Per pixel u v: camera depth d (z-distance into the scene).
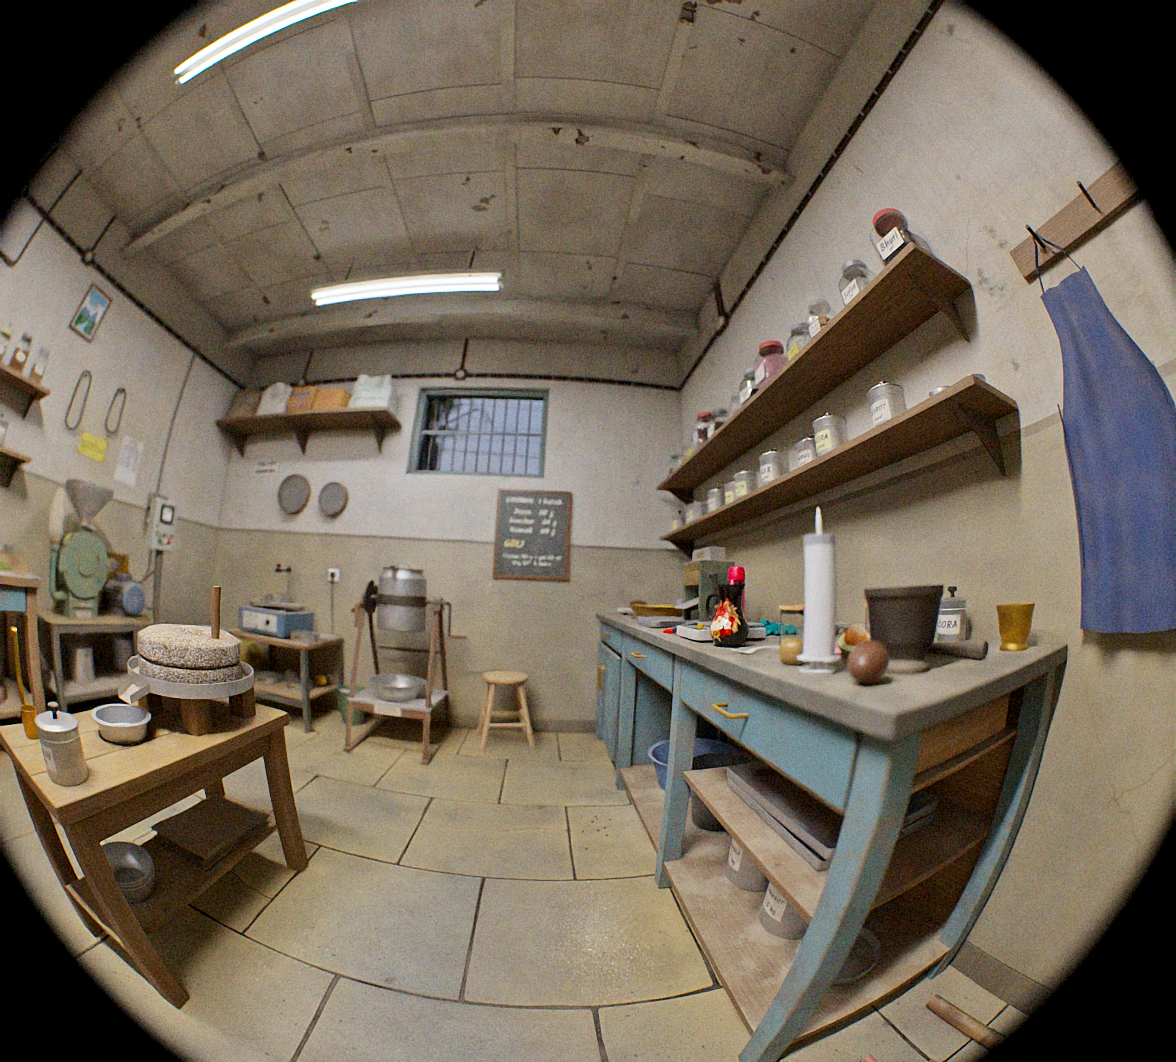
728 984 0.446
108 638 1.292
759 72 0.742
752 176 1.218
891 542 0.964
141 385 1.483
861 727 0.351
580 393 2.968
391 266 2.048
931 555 0.803
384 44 0.589
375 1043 0.263
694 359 2.701
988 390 0.480
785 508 1.585
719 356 2.257
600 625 2.757
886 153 0.628
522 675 2.471
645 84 0.919
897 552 0.937
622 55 0.778
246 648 2.238
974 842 0.370
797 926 0.548
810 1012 0.251
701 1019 0.411
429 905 0.816
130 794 0.297
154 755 0.424
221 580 2.516
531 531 2.787
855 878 0.299
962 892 0.368
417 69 0.766
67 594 0.836
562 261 2.128
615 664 1.965
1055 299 0.290
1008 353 0.492
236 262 1.598
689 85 0.892
